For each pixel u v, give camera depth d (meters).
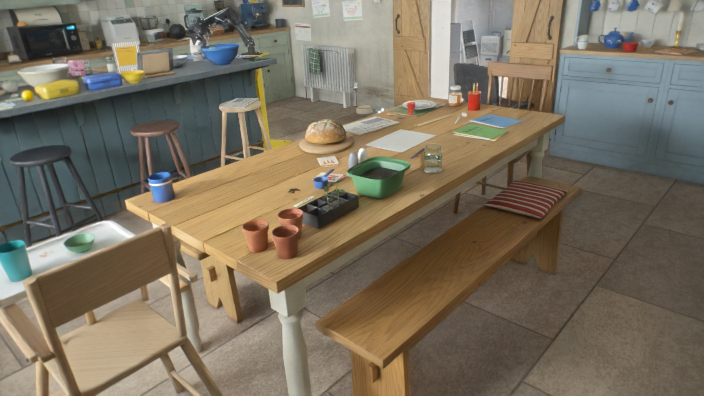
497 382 1.942
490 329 2.230
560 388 1.899
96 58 4.859
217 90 3.923
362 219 1.630
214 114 3.956
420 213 1.931
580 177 3.767
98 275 1.175
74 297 1.146
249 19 6.385
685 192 3.431
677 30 3.615
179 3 5.929
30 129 3.029
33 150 2.888
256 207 1.759
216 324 2.361
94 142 3.326
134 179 3.596
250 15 6.381
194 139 3.878
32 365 2.164
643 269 2.602
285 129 5.377
